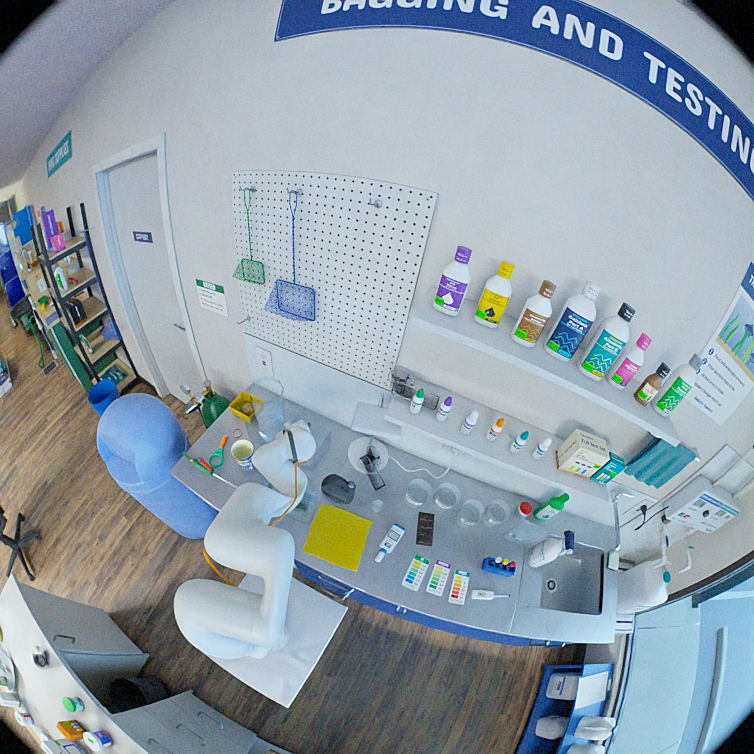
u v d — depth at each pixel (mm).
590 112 286
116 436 835
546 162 414
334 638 1224
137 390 2206
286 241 774
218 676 888
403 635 1279
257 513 418
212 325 1207
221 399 1364
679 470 587
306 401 1251
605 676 673
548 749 508
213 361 1400
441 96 400
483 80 340
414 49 330
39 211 1444
